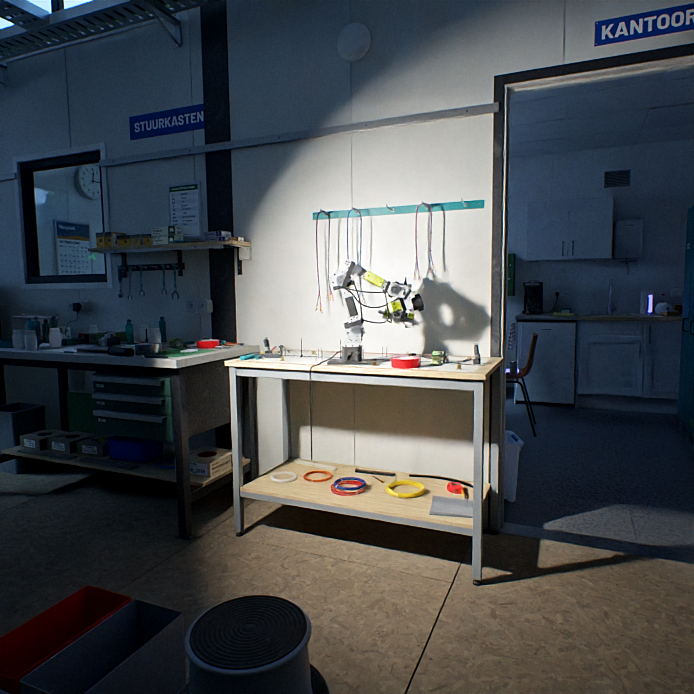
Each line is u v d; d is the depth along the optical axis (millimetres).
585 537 2526
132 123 3264
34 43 3344
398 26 2573
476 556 2123
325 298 2861
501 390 2541
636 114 4386
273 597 1370
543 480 3287
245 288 3055
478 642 1790
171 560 2360
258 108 2915
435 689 1582
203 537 2577
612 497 3010
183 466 2519
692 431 3810
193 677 1174
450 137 2524
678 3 2125
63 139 3508
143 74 3202
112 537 2588
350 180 2743
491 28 2409
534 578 2180
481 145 2472
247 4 2883
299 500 2434
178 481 2536
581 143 5252
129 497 3090
